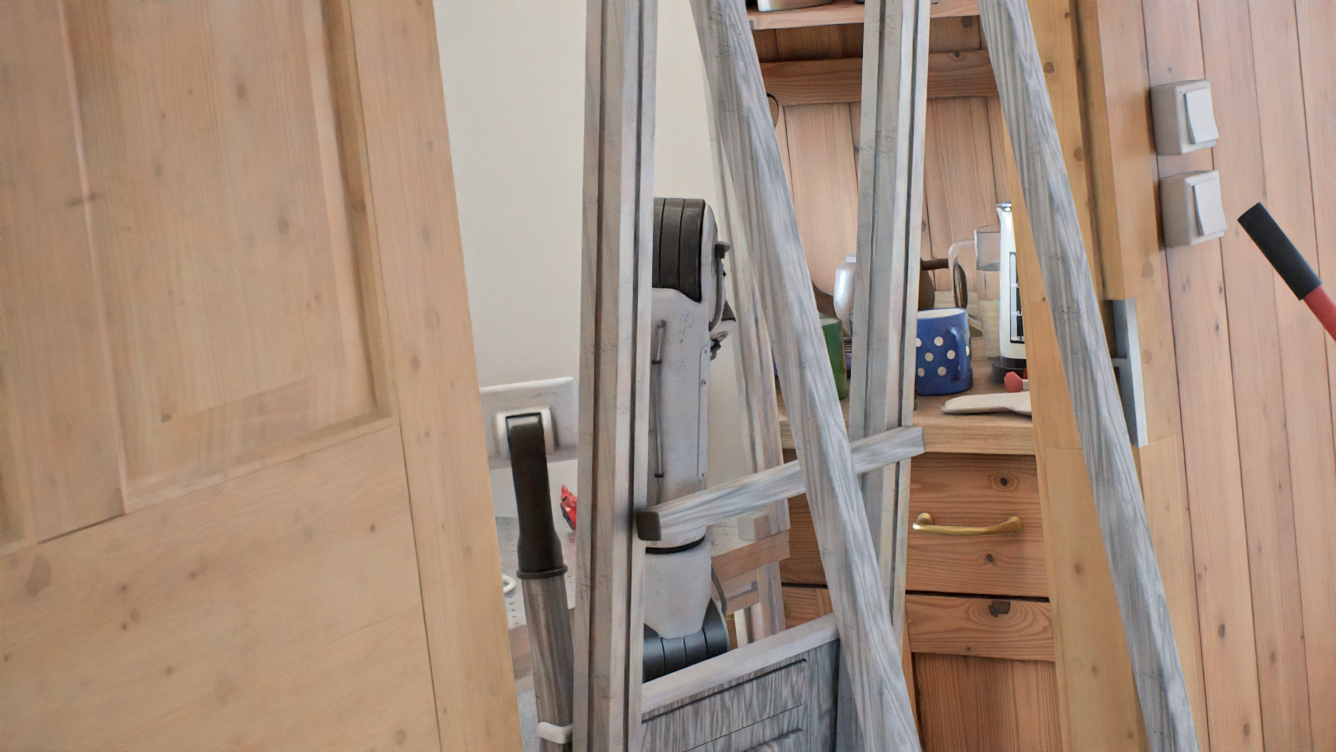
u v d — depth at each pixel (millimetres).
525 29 4338
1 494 2488
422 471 2894
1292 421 4117
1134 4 3821
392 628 2856
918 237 3647
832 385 3199
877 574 3205
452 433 2931
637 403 3353
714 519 3417
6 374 2481
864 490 3706
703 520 3405
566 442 3447
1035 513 4105
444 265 2925
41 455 2507
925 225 4815
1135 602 3504
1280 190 4093
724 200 4152
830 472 3181
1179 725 3506
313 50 2792
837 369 4362
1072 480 3882
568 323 4381
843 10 4568
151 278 2618
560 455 3482
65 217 2533
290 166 2761
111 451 2571
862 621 3187
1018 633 4152
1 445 2486
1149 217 3845
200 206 2667
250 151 2719
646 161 3296
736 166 3187
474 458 2957
